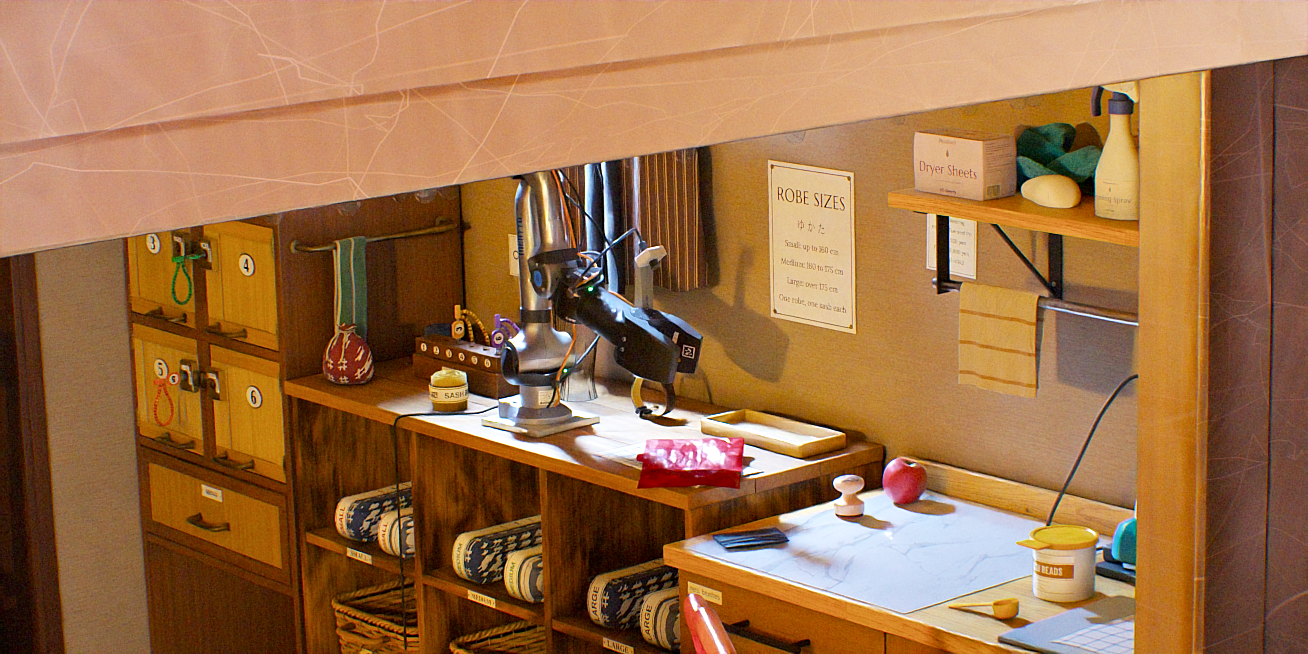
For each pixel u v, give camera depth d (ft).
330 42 1.424
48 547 18.914
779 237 15.927
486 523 16.909
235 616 19.579
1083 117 14.128
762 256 16.066
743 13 1.592
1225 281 2.451
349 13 1.428
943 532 14.461
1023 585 13.582
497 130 1.559
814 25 1.627
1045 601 13.333
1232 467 2.493
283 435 17.554
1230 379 2.474
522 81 1.565
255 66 1.398
